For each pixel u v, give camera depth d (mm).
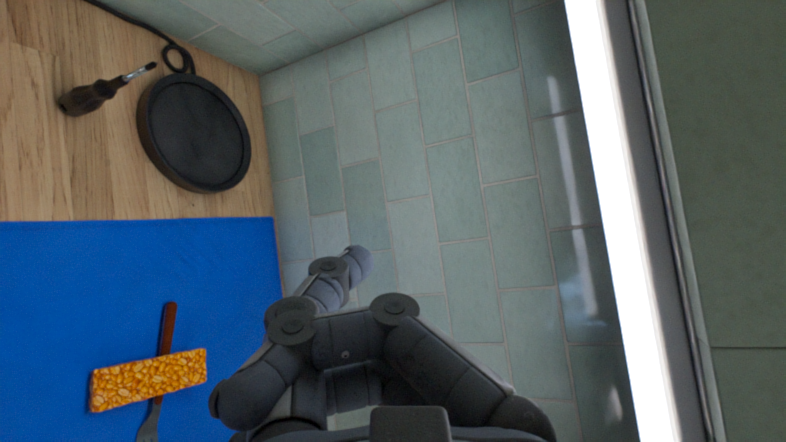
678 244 199
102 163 441
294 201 677
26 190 374
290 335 113
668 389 211
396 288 592
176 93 528
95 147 437
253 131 680
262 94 708
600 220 471
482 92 533
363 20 579
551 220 495
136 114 485
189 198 539
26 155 378
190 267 523
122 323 434
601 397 472
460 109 547
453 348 109
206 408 514
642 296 213
